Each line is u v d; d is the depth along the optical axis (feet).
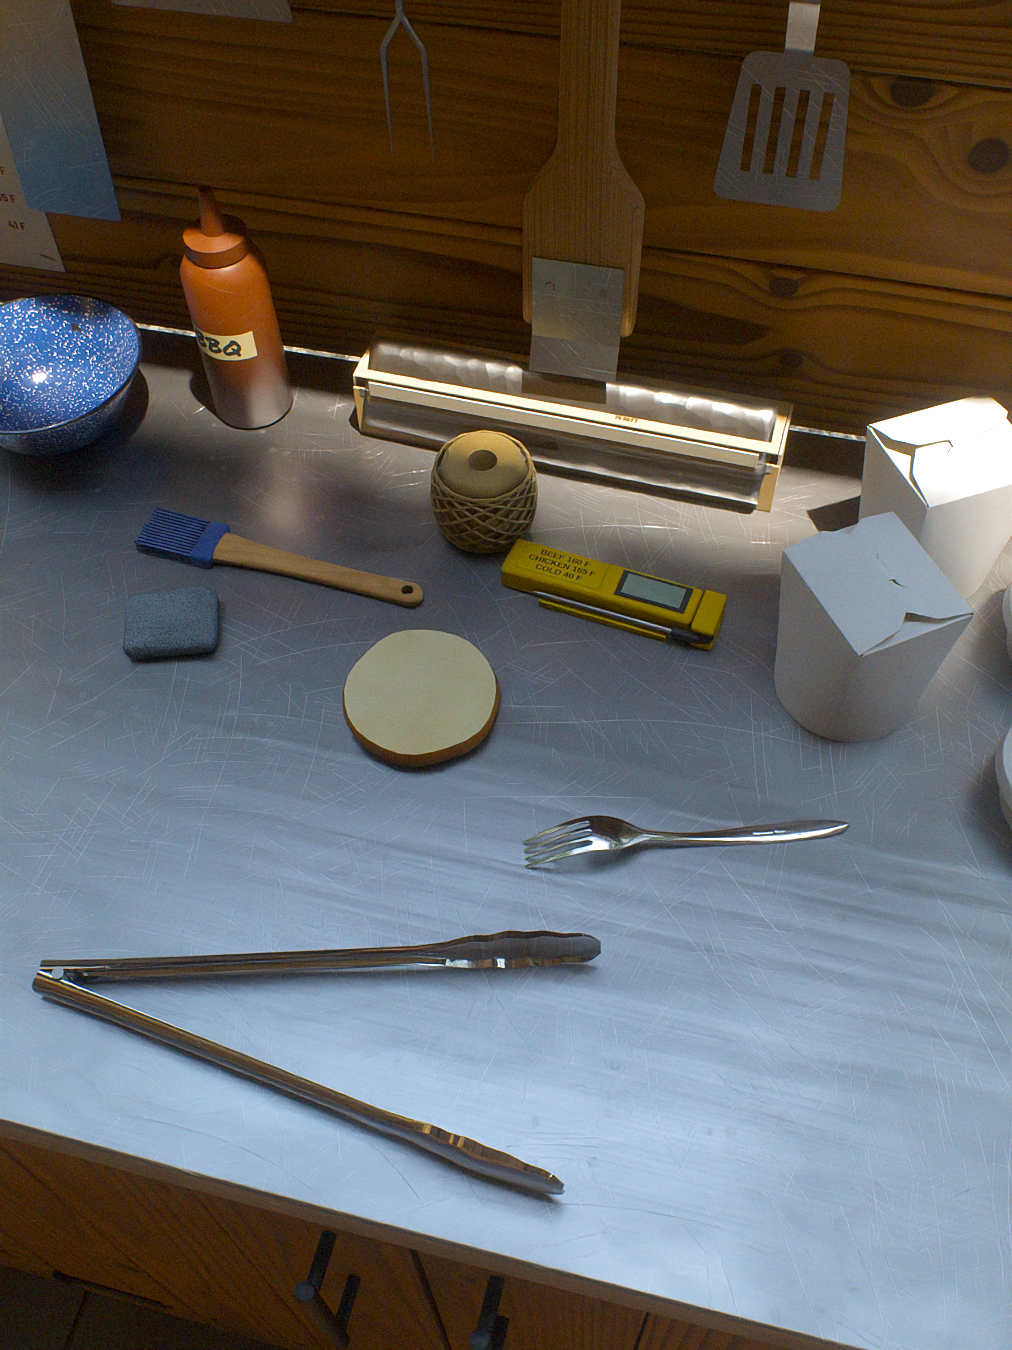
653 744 2.727
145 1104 2.317
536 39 2.616
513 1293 2.641
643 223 2.718
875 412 3.149
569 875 2.558
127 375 3.273
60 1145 2.321
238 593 2.987
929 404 3.090
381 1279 2.891
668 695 2.797
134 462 3.237
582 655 2.863
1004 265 2.752
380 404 3.150
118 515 3.136
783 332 3.031
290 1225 2.653
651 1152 2.249
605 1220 2.186
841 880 2.537
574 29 2.391
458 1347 3.424
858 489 3.127
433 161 2.819
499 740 2.742
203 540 3.034
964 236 2.722
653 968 2.443
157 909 2.536
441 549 3.049
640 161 2.773
